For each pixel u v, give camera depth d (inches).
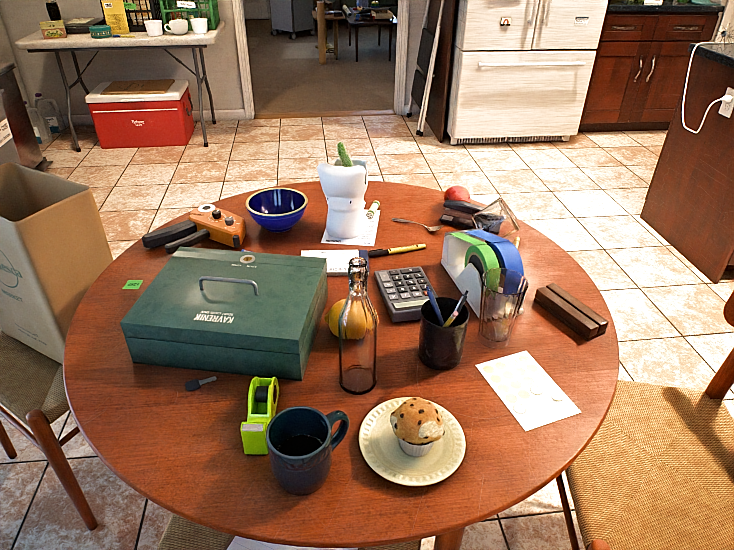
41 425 46.36
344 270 44.50
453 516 26.91
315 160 139.55
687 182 99.74
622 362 77.89
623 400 49.09
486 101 139.15
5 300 51.08
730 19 142.24
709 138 93.47
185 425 31.55
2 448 64.49
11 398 48.54
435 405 32.14
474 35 129.39
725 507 40.21
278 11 268.11
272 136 154.08
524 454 30.03
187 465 29.27
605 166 138.17
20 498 59.00
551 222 112.83
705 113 89.19
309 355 36.50
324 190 46.79
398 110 170.29
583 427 31.62
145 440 30.61
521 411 32.53
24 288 47.50
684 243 101.57
